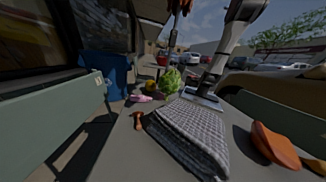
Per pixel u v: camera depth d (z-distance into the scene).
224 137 0.163
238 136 0.255
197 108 0.242
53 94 0.197
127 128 0.211
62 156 0.669
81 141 0.779
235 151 0.208
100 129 0.913
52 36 1.092
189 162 0.158
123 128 0.209
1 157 0.140
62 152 0.691
